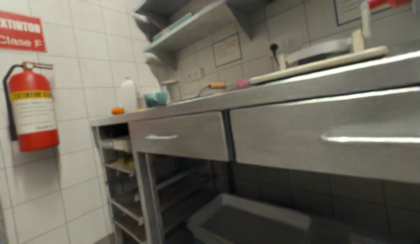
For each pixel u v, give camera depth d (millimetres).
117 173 1224
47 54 1079
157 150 668
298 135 332
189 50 1506
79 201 1122
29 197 966
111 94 1322
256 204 984
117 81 1363
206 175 1358
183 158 1652
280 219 896
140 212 979
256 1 980
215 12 1029
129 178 1357
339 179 905
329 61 363
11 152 935
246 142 408
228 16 1100
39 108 897
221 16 1087
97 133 1191
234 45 1212
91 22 1272
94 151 1208
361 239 707
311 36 914
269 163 377
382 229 818
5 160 917
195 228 899
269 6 1034
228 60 1258
